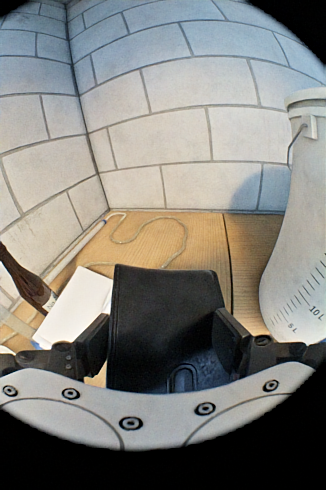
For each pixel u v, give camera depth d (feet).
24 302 1.072
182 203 2.146
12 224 1.171
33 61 0.836
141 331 0.231
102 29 0.919
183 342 0.218
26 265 1.284
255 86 0.872
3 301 0.915
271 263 0.673
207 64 0.972
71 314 0.741
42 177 1.493
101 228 2.194
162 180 2.098
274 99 0.822
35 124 1.265
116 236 1.927
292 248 0.427
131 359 0.182
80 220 2.123
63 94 1.522
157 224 1.982
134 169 2.169
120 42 1.071
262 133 1.160
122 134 1.932
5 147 0.993
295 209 0.423
